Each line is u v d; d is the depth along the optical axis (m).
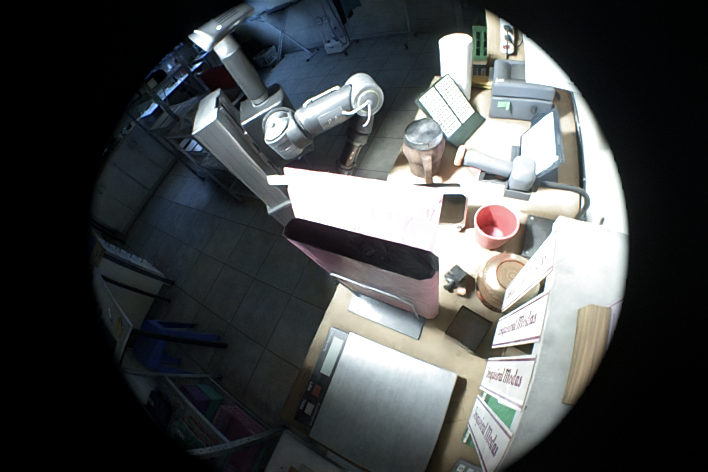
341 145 2.239
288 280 1.739
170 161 3.187
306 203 0.379
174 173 3.162
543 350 0.171
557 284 0.188
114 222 2.701
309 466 0.556
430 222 0.287
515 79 0.708
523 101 0.736
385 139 2.095
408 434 0.477
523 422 0.153
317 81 3.019
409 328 0.614
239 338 1.646
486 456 0.180
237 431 1.215
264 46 3.962
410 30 2.909
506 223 0.613
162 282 2.020
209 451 0.775
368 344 0.591
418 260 0.363
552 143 0.585
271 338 1.573
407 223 0.305
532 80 0.371
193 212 2.531
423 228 0.297
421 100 0.787
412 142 0.680
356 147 0.729
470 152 0.469
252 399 1.420
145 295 1.814
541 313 0.191
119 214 2.741
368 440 0.493
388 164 1.949
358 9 2.869
